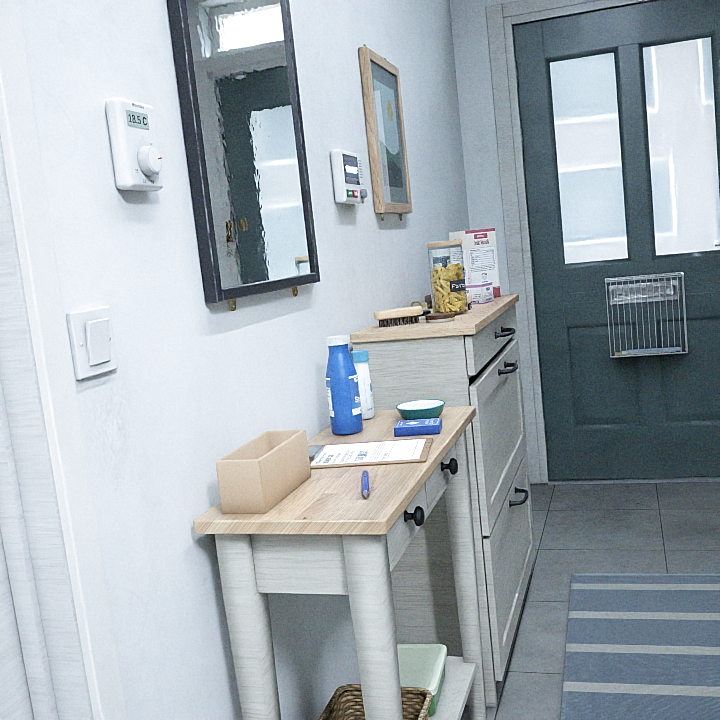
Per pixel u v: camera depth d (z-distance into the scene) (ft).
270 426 5.285
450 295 7.298
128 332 3.845
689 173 11.711
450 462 5.553
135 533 3.798
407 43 9.508
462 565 6.258
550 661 7.544
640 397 12.331
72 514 3.291
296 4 6.181
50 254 3.261
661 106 11.680
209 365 4.568
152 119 3.981
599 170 12.056
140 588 3.808
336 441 5.583
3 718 3.262
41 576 3.335
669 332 12.080
